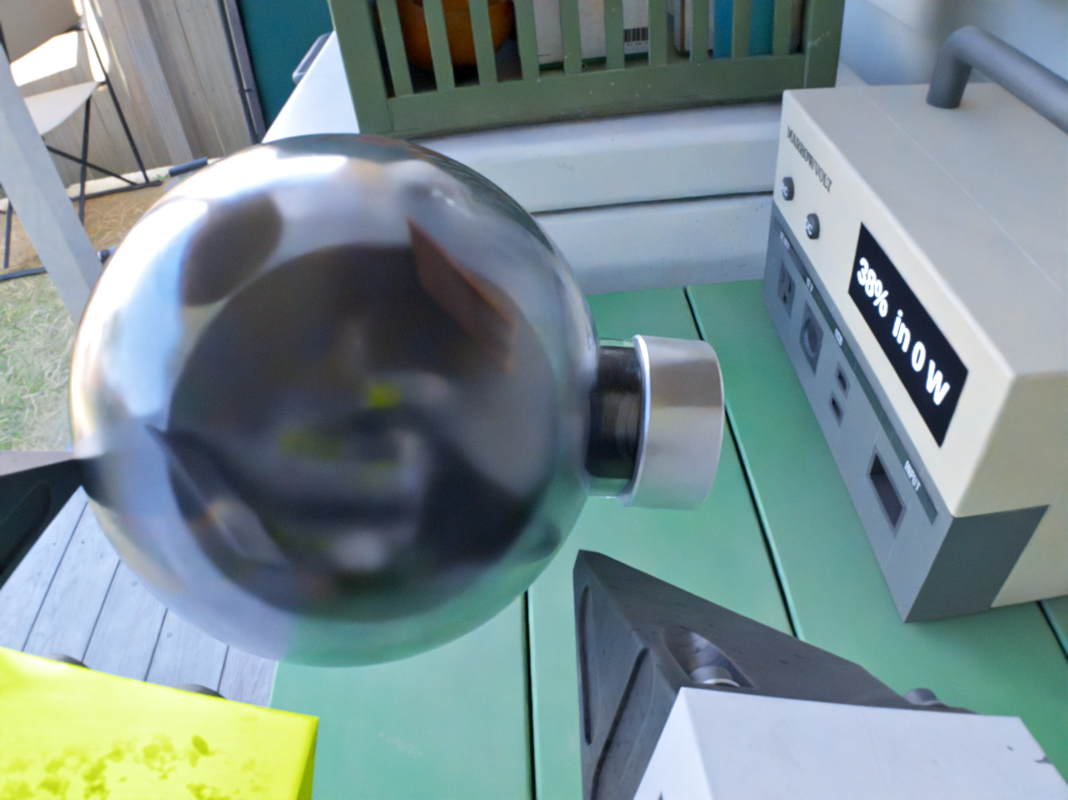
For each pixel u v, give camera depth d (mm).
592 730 105
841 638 366
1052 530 318
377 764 340
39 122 2223
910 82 773
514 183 601
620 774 88
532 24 550
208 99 2627
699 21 556
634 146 585
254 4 1523
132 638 1256
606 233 636
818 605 382
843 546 407
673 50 689
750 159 595
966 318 281
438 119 592
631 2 642
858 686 86
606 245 644
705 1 546
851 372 409
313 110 698
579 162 591
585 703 111
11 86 1385
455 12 583
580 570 133
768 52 590
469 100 584
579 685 116
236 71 1596
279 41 1579
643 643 89
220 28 2457
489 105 588
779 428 478
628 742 88
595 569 124
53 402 1804
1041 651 345
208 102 2635
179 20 2423
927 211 340
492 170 592
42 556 1411
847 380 416
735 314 571
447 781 332
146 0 2291
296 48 1592
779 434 475
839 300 416
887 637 363
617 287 674
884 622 370
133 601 1316
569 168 594
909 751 70
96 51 2370
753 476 451
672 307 584
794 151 460
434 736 349
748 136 582
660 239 642
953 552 323
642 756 80
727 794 61
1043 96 324
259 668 1199
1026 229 323
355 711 361
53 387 1851
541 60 668
